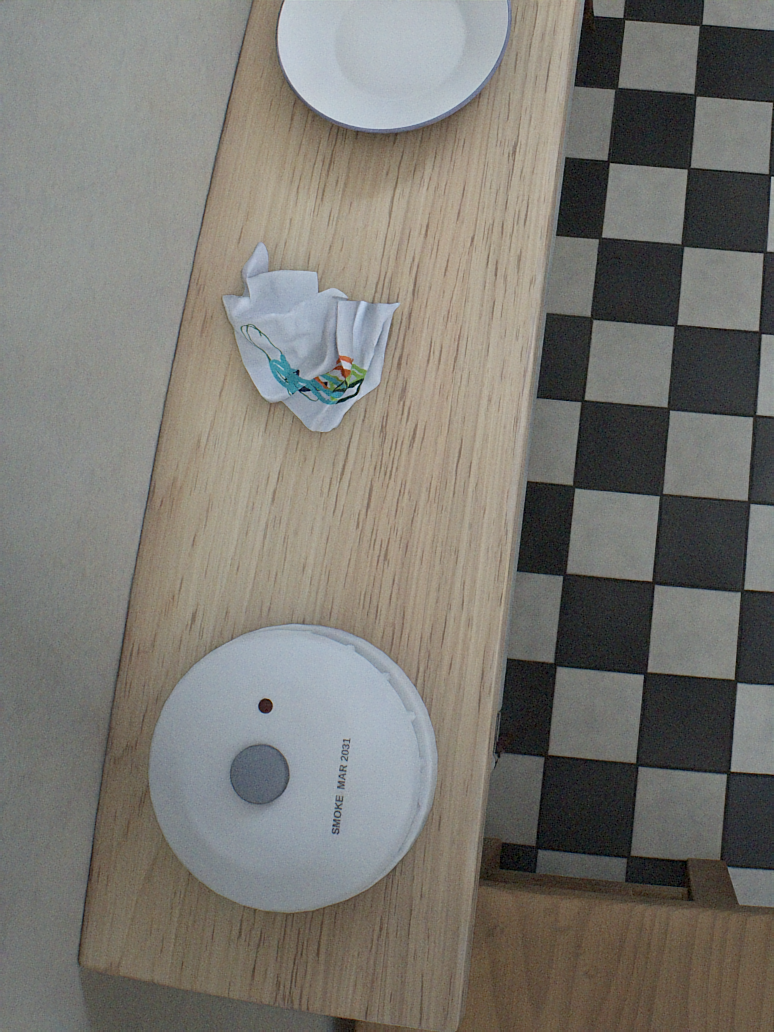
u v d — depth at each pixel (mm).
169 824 416
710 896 1078
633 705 1313
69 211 414
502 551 487
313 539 488
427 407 507
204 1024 572
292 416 506
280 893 407
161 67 482
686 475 1404
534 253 531
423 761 441
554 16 571
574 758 1294
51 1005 405
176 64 496
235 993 424
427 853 445
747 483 1401
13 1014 375
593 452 1414
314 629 462
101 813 447
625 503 1393
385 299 524
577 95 1573
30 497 396
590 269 1492
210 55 533
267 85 559
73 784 430
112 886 437
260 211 538
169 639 472
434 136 550
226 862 408
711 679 1325
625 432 1422
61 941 416
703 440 1419
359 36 559
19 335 384
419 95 548
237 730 424
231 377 511
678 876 1247
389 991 425
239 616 476
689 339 1461
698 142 1550
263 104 556
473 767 456
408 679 467
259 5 574
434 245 532
